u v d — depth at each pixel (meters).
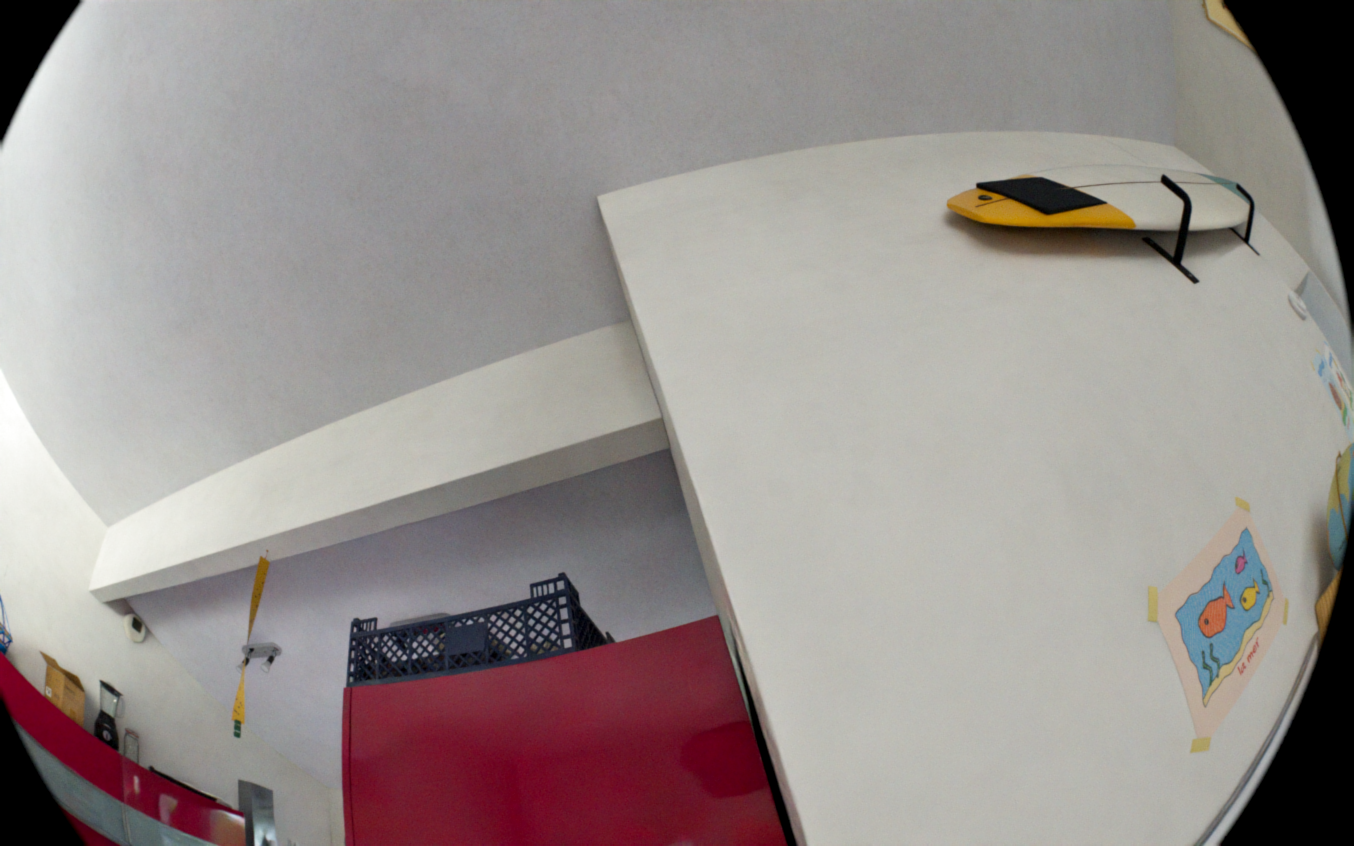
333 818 2.374
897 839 0.273
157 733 1.331
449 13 0.863
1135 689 0.266
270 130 0.902
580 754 0.575
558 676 0.661
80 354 0.994
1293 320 0.400
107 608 1.358
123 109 0.597
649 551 1.708
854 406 0.599
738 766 0.529
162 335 1.132
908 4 0.976
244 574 1.541
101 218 0.770
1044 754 0.273
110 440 1.274
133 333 1.073
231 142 0.872
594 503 1.582
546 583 0.779
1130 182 0.766
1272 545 0.235
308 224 1.112
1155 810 0.158
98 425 1.207
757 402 0.638
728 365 0.698
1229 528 0.301
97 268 0.861
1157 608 0.305
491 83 1.014
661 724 0.588
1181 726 0.203
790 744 0.359
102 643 1.212
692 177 1.240
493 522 1.565
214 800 1.324
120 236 0.852
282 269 1.167
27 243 0.563
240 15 0.637
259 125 0.879
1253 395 0.384
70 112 0.424
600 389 1.353
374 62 0.890
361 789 0.551
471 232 1.264
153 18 0.454
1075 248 0.743
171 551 1.292
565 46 0.991
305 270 1.193
